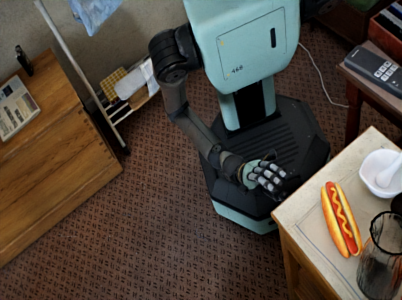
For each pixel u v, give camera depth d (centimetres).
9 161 164.0
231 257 167.2
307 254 86.9
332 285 82.5
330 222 85.2
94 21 172.1
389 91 101.2
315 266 85.3
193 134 134.6
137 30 221.9
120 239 185.8
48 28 193.6
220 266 166.5
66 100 168.8
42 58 188.1
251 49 111.3
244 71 117.0
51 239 196.2
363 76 105.8
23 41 190.4
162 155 204.3
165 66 108.2
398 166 85.4
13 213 182.6
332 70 202.8
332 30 198.6
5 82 186.1
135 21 218.1
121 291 172.8
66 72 211.6
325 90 196.8
